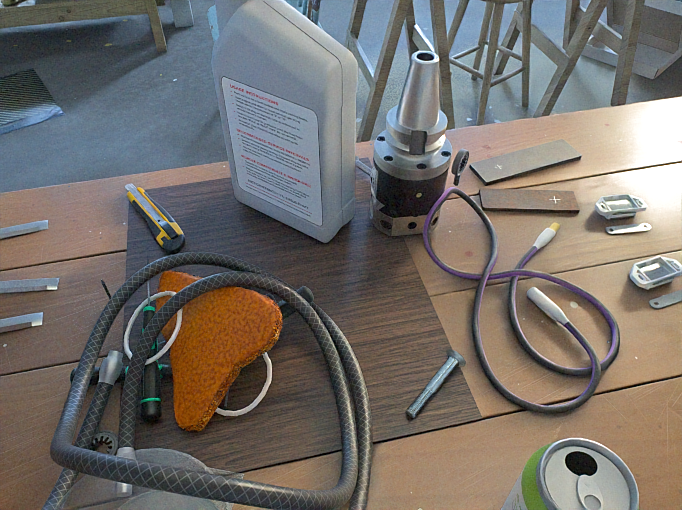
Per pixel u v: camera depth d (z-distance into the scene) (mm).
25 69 2655
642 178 694
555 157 714
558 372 503
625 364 511
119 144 2233
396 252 610
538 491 327
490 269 576
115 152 2197
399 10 1842
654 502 429
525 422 474
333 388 497
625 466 330
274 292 495
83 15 2579
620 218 645
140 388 499
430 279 585
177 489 290
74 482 428
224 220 648
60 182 2073
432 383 485
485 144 746
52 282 584
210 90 2508
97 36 2883
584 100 2413
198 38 2856
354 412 481
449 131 767
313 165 546
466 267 596
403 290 573
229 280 484
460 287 577
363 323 545
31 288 578
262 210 645
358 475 426
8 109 2414
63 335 542
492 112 2359
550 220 644
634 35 2115
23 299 573
